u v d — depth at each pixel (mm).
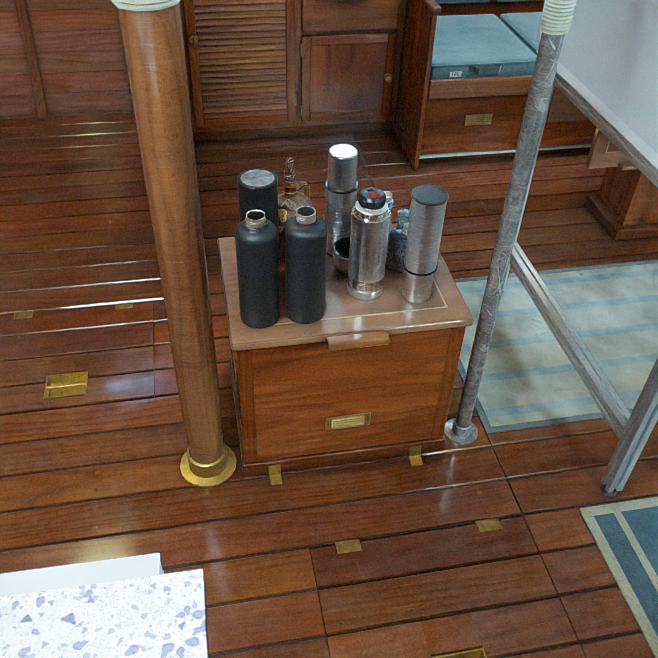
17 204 2753
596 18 1617
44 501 1775
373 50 2960
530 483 1857
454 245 2632
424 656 1520
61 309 2317
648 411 1615
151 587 828
